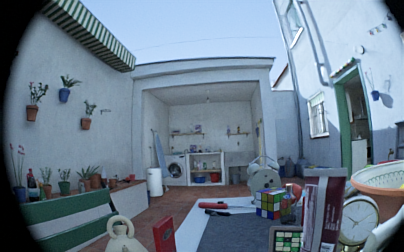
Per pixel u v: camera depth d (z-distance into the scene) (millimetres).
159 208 2889
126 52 2633
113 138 2788
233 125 5707
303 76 4877
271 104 3287
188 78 3465
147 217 2398
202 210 600
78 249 1110
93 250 1204
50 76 1405
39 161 1233
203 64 3316
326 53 3341
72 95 1822
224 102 5807
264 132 3252
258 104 4306
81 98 2005
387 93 1692
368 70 2059
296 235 239
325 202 163
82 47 1917
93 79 2253
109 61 2500
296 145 5479
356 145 3172
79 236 393
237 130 5606
